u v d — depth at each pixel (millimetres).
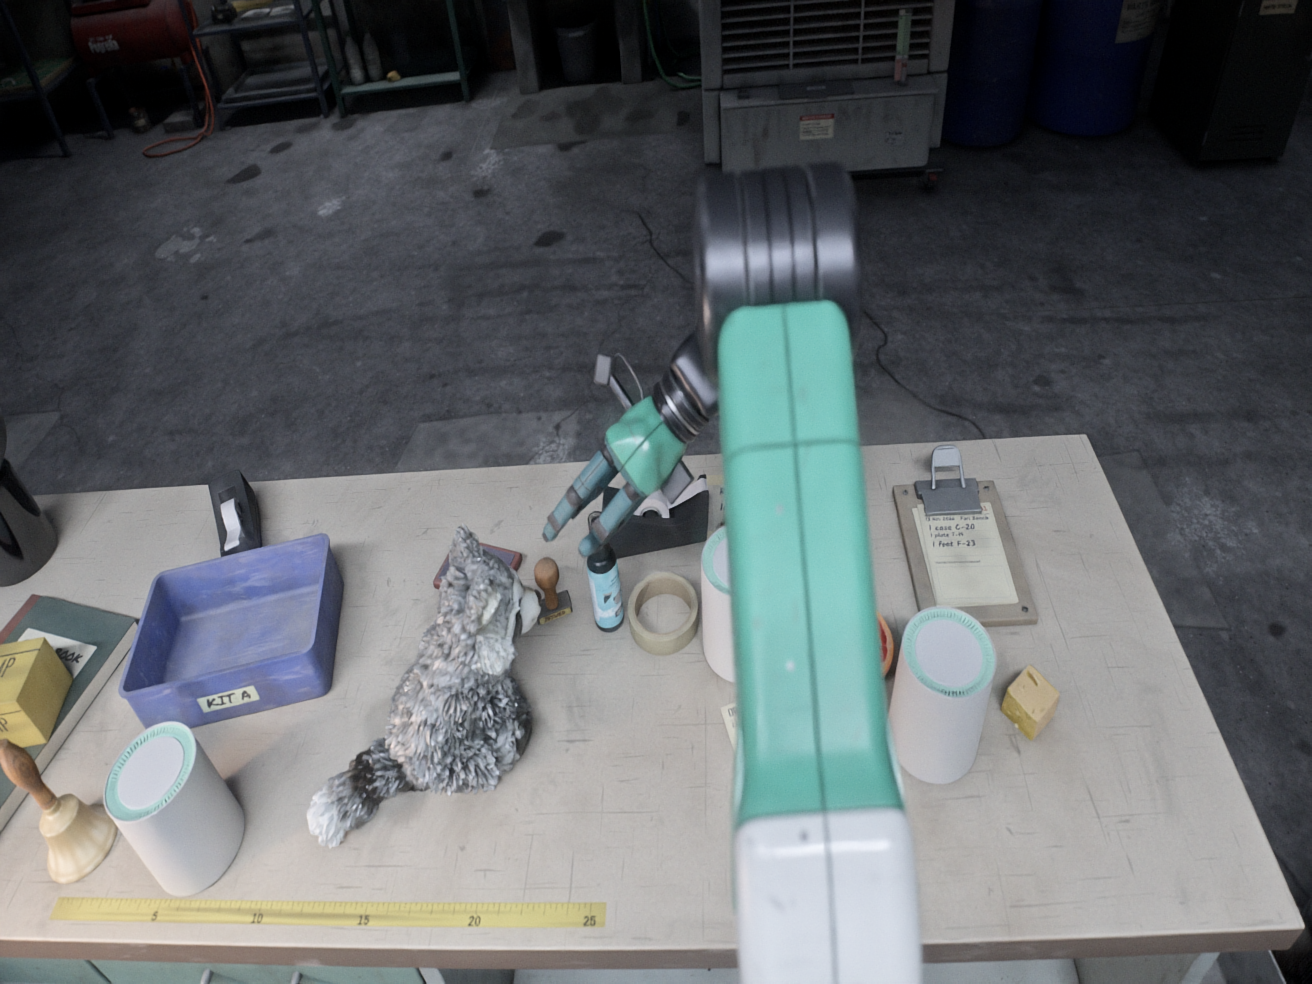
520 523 1208
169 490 1332
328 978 955
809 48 3407
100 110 4996
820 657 404
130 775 844
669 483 824
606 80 4833
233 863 907
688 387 783
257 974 959
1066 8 3647
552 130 4439
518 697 950
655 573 1124
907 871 375
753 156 3519
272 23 4615
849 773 389
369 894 873
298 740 1004
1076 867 821
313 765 980
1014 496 1152
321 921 857
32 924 879
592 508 1214
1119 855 824
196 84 5336
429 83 4762
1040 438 1222
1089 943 784
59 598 1197
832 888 373
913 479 1192
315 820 889
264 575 1131
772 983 370
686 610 1079
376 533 1222
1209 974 1575
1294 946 1470
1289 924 765
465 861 888
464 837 906
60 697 1036
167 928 865
